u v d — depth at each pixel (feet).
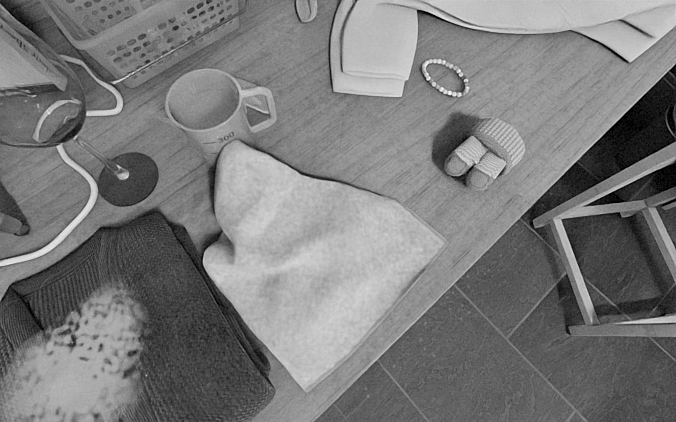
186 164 1.318
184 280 1.068
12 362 0.979
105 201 1.259
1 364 0.979
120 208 1.251
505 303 4.122
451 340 3.963
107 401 0.876
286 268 1.131
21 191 1.266
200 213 1.250
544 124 1.413
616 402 3.777
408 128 1.393
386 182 1.308
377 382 3.796
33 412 0.865
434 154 1.354
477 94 1.459
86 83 1.439
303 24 1.576
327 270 1.133
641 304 4.147
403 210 1.254
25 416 0.920
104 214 1.241
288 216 1.171
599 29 1.569
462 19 1.532
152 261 1.093
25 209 1.242
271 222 1.158
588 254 4.349
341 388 1.062
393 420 3.671
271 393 0.952
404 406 3.720
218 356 0.940
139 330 0.984
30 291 1.125
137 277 1.070
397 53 1.446
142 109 1.400
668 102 4.530
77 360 0.987
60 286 1.127
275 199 1.135
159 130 1.367
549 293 4.171
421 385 3.794
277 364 1.082
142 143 1.345
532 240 4.401
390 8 1.542
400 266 1.180
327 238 1.127
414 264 1.192
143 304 1.028
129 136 1.355
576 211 4.070
